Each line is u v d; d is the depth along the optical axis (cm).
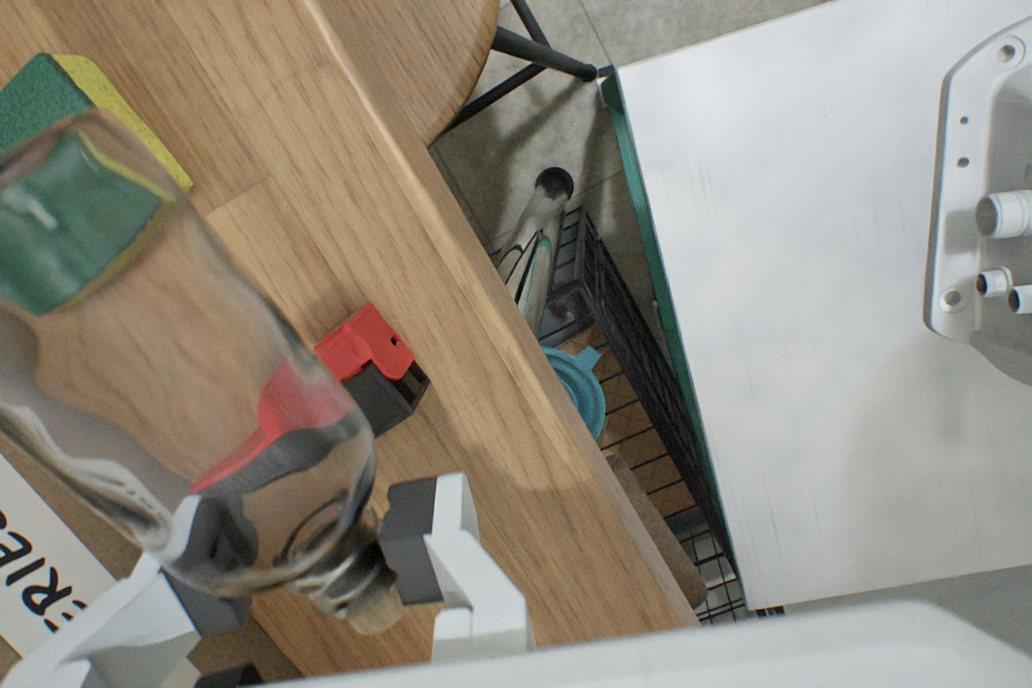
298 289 27.5
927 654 8.1
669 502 126.2
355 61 25.2
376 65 27.6
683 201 41.5
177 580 12.7
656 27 106.4
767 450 45.9
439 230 26.2
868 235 41.1
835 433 45.1
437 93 48.8
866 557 47.6
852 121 39.3
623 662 8.7
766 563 48.6
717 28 105.6
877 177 40.0
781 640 8.6
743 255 42.2
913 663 8.1
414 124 49.7
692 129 40.2
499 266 52.9
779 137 39.9
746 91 39.3
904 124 39.0
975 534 46.3
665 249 42.5
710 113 39.9
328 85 25.0
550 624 31.3
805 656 8.4
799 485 46.5
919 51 37.8
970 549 46.7
